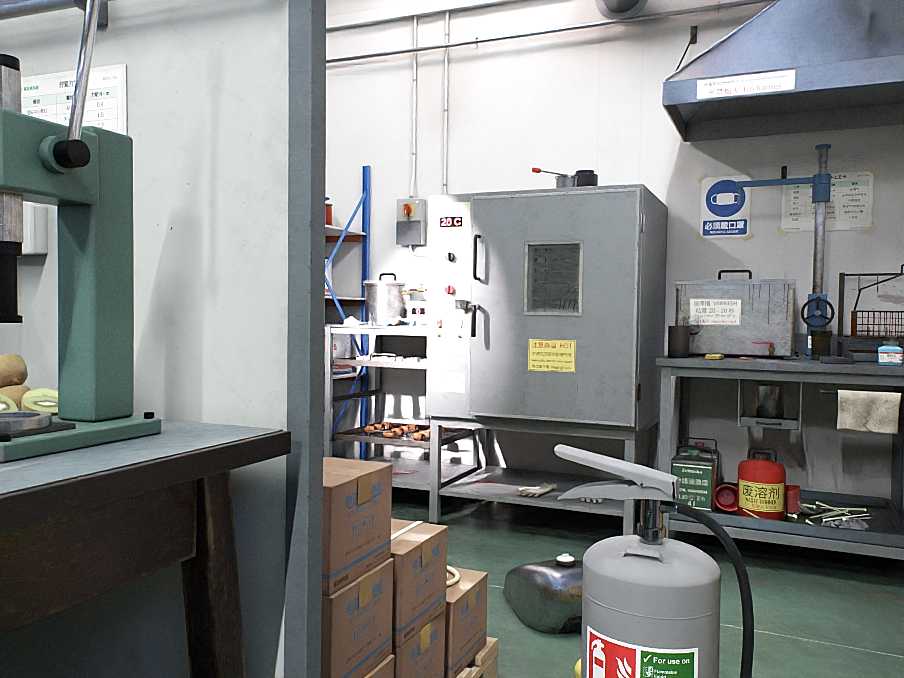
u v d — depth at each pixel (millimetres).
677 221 3723
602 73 3849
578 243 3128
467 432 4049
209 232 1189
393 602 1493
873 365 2823
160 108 1221
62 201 961
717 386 3668
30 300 1346
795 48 2899
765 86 2901
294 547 1136
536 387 3212
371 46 4362
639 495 1167
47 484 751
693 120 3661
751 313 3169
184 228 1208
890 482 3398
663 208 3598
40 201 965
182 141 1205
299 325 1123
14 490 720
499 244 3262
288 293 1130
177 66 1205
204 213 1192
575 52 3901
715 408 3674
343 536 1293
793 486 3269
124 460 862
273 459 1152
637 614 1094
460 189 4168
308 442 1122
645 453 3810
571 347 3148
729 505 3293
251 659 1176
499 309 3269
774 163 3549
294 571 1137
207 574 1063
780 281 3117
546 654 2207
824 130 3448
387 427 4206
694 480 3163
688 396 3695
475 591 1845
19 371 1150
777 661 2198
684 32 3692
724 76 2957
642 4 3760
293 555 1137
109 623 1290
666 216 3694
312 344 1123
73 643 1323
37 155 905
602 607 1128
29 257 1344
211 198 1186
